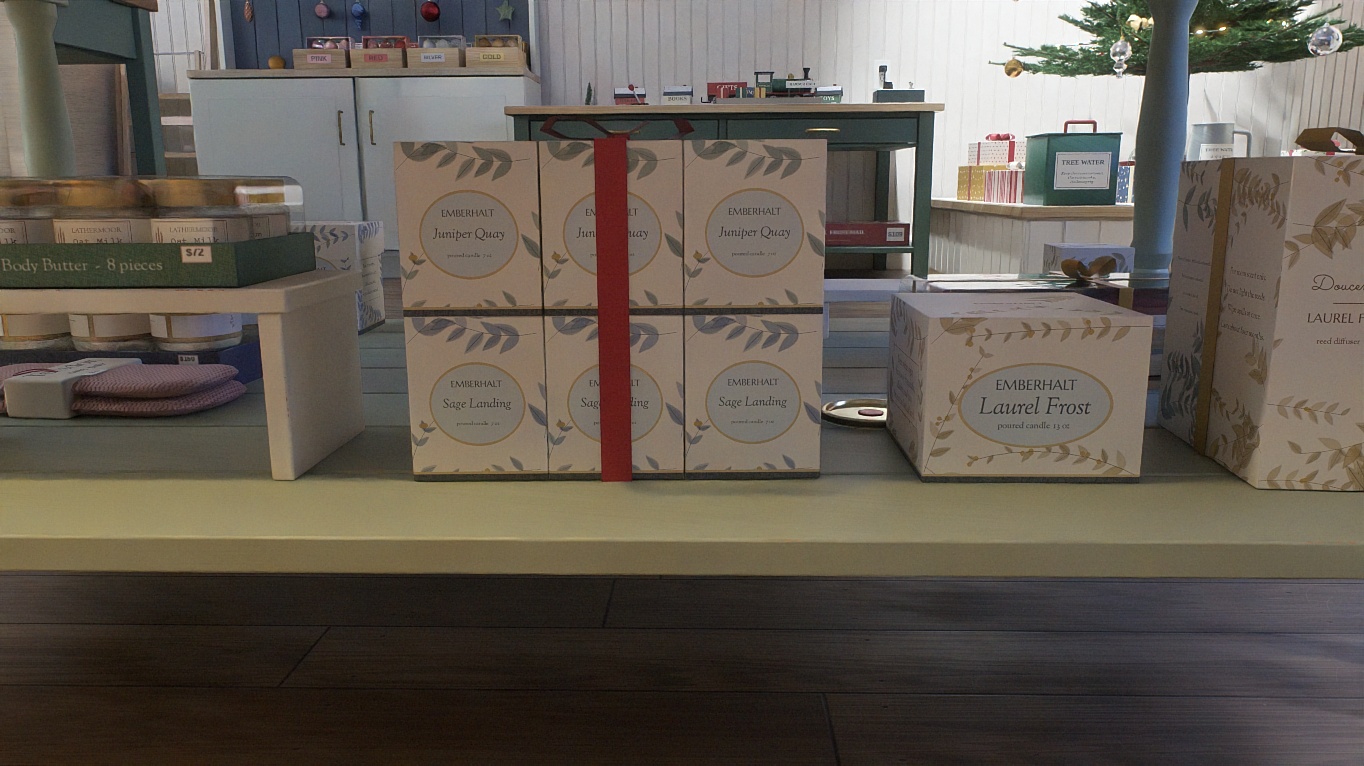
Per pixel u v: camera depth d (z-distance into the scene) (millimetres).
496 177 562
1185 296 680
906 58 4146
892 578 965
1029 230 2791
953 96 4170
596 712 725
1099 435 581
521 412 590
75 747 684
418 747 681
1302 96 4024
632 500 561
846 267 4315
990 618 876
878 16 4116
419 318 578
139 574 986
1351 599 911
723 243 570
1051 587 941
